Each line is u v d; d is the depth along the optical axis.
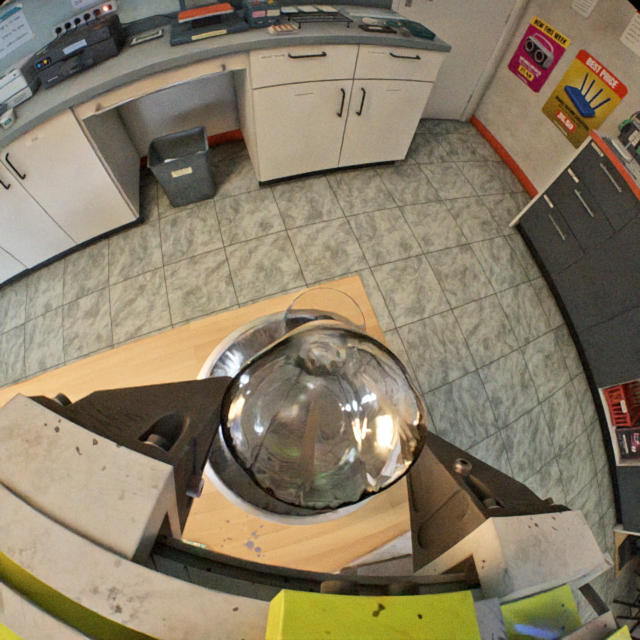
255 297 1.393
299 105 1.102
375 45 0.874
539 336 1.451
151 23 0.798
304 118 1.180
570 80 1.037
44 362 1.192
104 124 0.979
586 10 0.596
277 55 0.837
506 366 1.378
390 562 0.322
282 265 1.456
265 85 0.956
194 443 0.066
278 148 1.310
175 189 1.390
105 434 0.050
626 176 0.776
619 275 1.005
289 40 0.772
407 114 1.293
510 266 1.582
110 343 1.265
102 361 0.398
